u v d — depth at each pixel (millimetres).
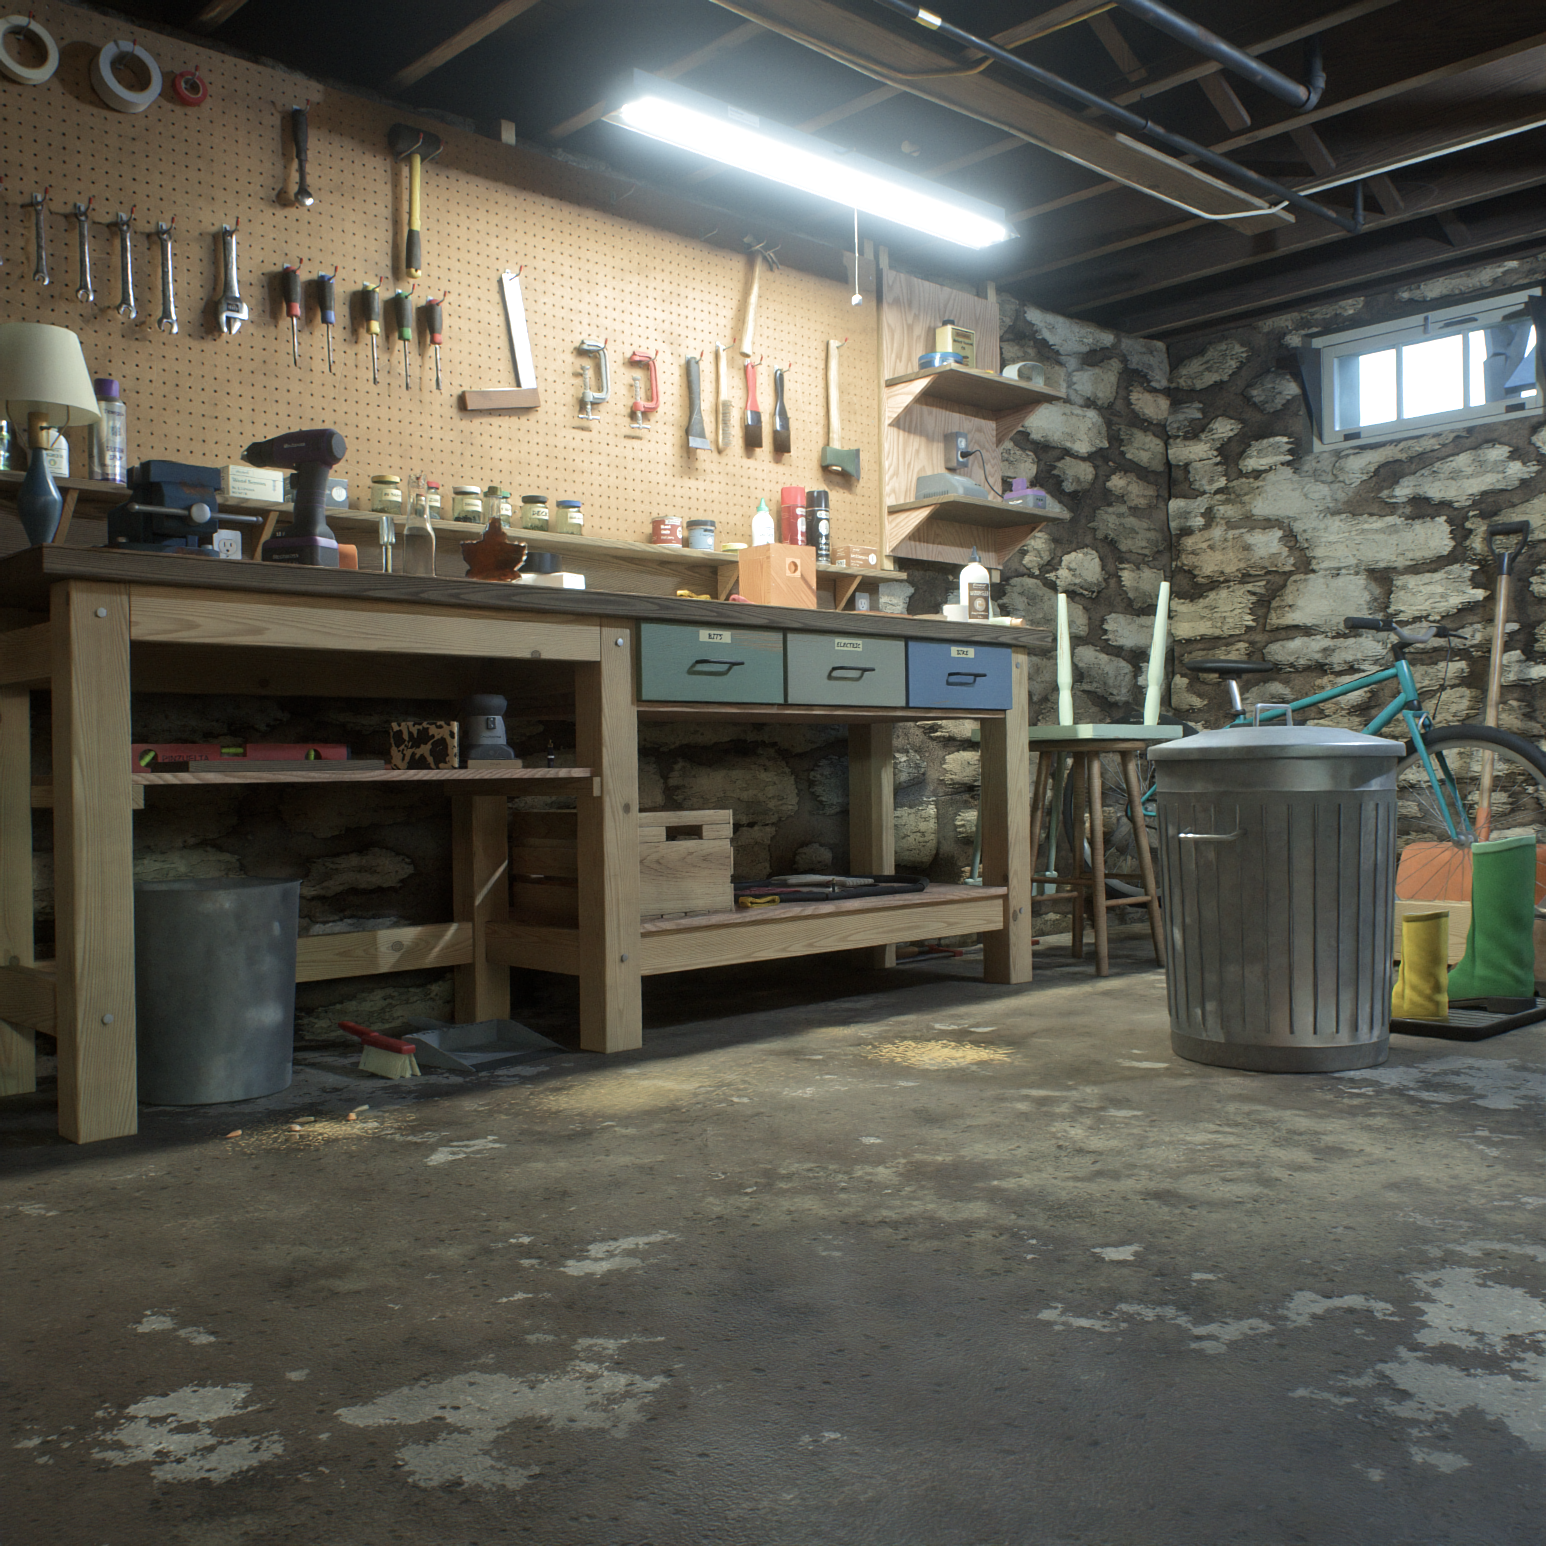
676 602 3083
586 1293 1625
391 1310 1583
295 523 2636
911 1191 1998
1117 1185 2012
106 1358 1463
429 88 3585
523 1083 2734
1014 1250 1748
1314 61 3351
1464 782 4771
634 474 3765
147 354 2955
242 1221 1909
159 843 3035
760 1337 1492
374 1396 1364
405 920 3387
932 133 3861
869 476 4341
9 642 2604
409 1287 1653
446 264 3408
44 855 2875
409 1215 1924
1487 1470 1190
